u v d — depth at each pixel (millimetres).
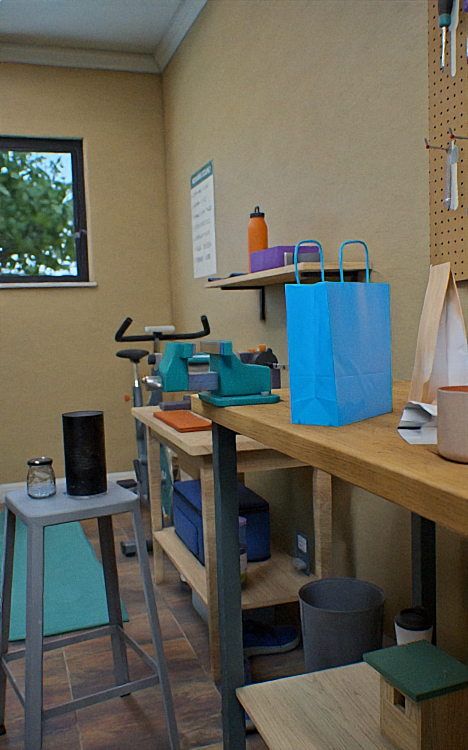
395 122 1860
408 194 1823
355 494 2207
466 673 1297
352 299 1094
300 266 1966
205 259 3637
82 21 3730
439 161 1648
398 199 1869
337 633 1813
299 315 1084
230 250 3247
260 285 2828
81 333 4284
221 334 3460
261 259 2301
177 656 2209
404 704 1394
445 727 1285
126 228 4320
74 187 4294
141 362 4413
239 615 1569
